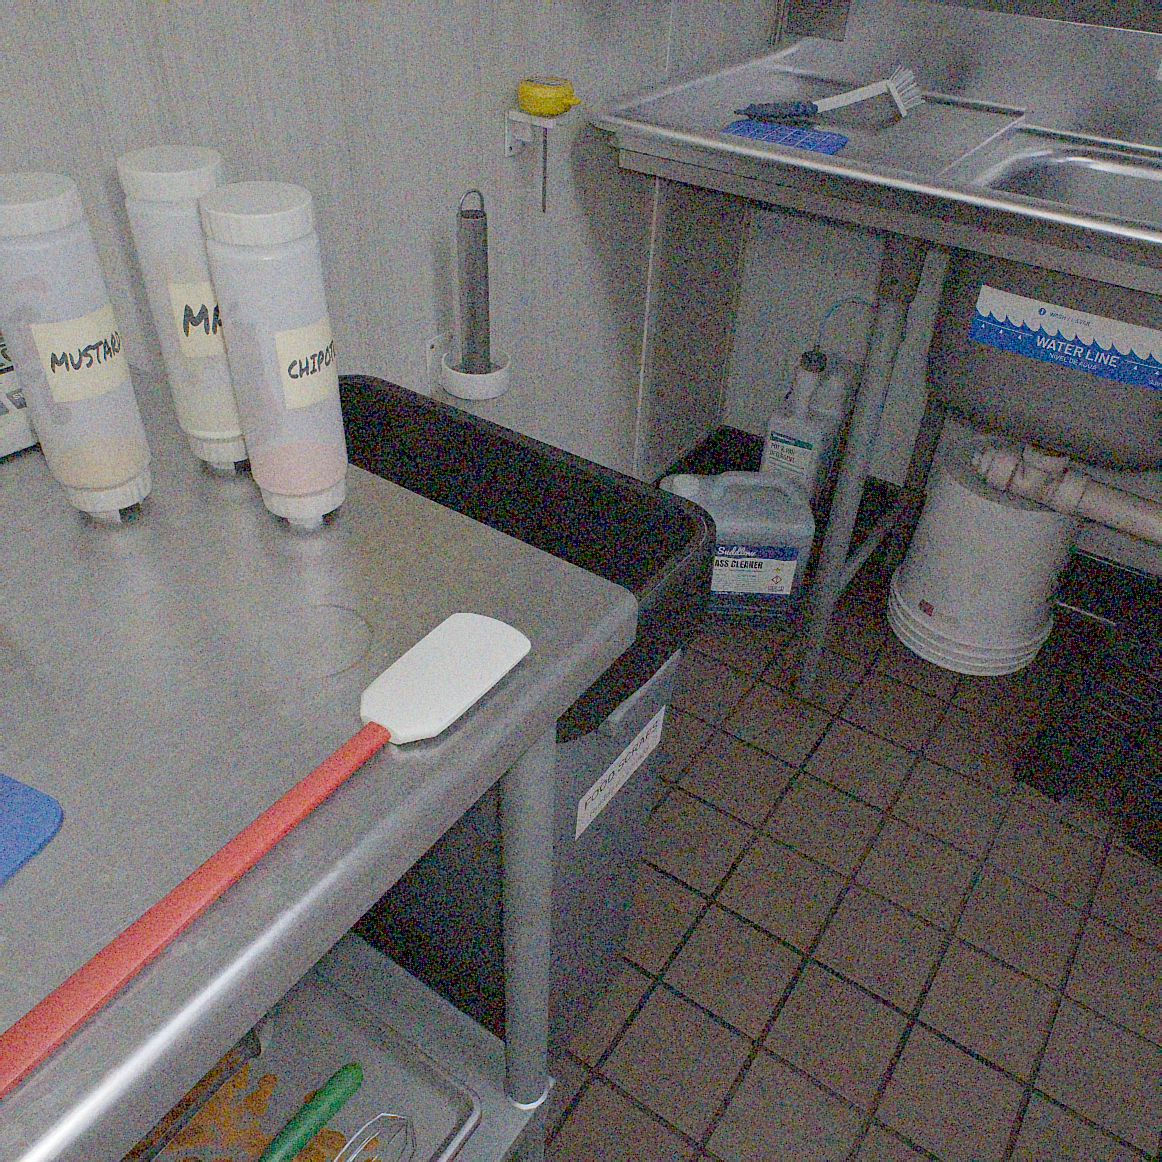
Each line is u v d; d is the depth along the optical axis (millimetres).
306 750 515
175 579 621
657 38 1518
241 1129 976
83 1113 374
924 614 1889
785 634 1968
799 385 1951
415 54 1130
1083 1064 1312
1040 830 1611
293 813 472
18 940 426
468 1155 975
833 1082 1282
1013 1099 1273
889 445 2119
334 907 459
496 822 944
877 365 1403
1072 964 1426
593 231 1573
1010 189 1529
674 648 933
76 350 587
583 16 1352
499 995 1169
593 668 609
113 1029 397
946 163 1386
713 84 1582
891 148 1437
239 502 689
